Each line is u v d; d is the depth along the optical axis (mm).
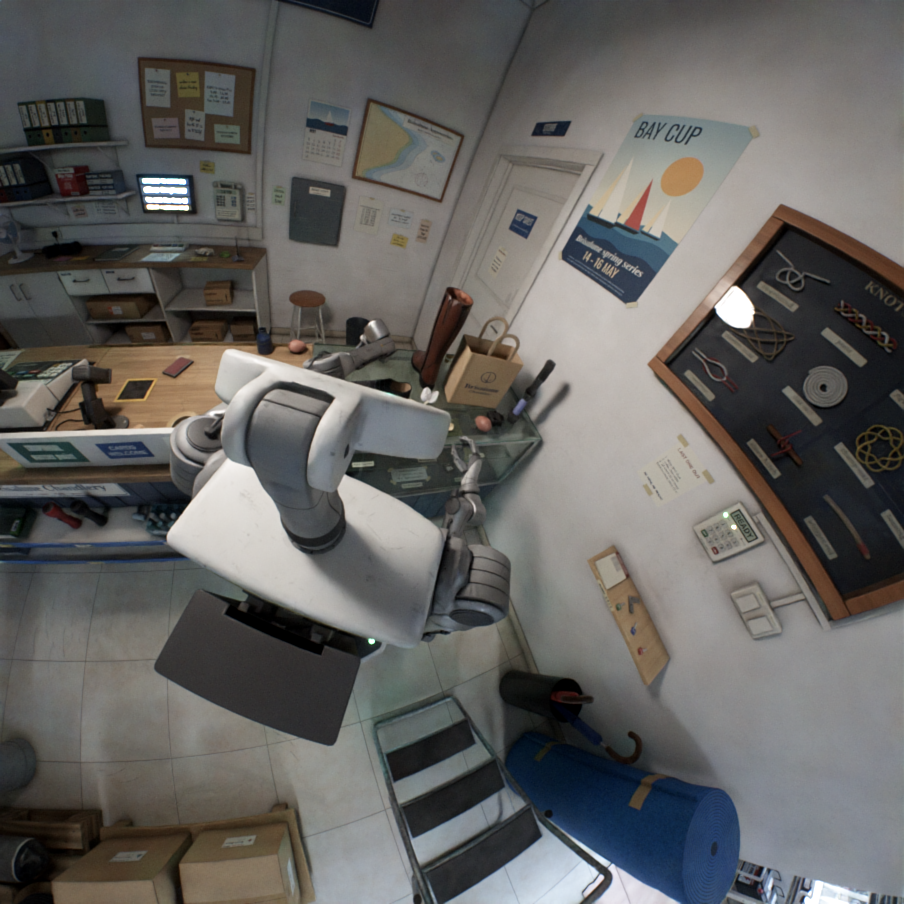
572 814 491
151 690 598
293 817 483
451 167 1689
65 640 499
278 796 547
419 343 2839
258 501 260
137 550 696
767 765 282
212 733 612
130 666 608
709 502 613
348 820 565
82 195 715
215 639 180
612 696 806
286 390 148
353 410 152
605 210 830
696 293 611
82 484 472
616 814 400
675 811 310
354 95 1112
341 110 1164
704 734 467
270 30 633
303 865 360
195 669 155
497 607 319
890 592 185
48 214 691
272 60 781
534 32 868
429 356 1052
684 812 294
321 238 1787
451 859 338
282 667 191
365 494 319
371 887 377
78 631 555
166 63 528
